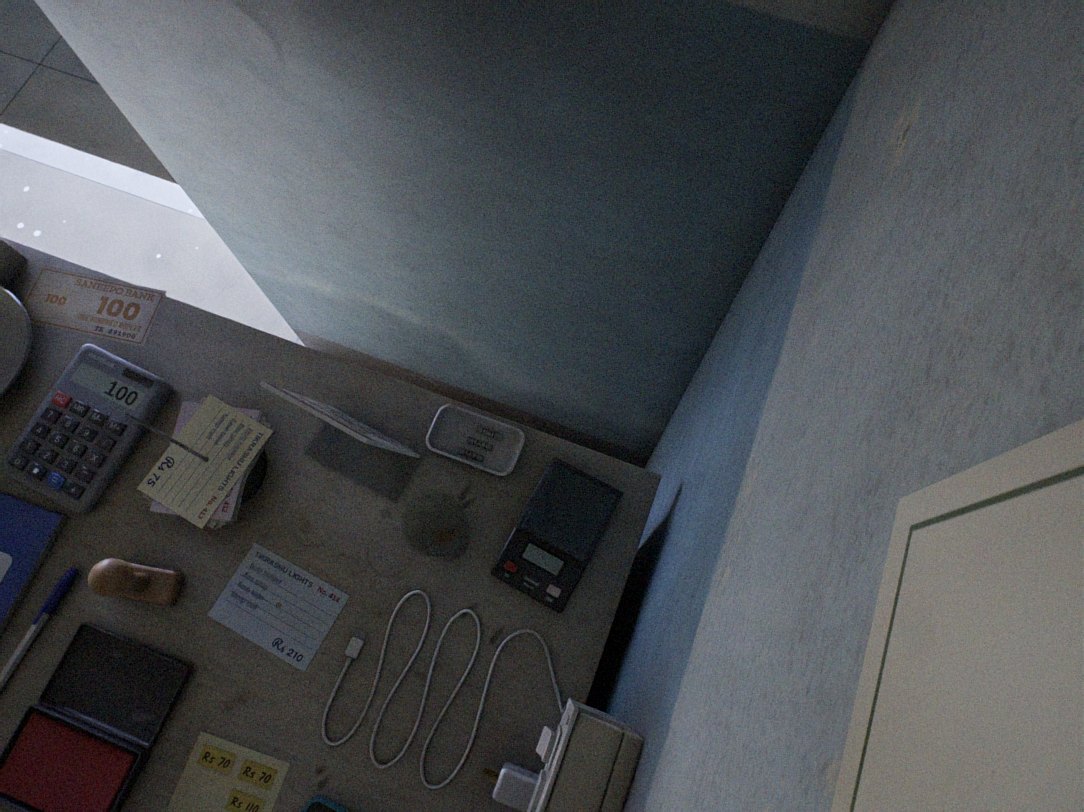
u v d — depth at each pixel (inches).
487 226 34.74
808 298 15.03
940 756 4.25
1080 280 5.10
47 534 25.94
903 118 12.29
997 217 6.91
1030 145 6.75
